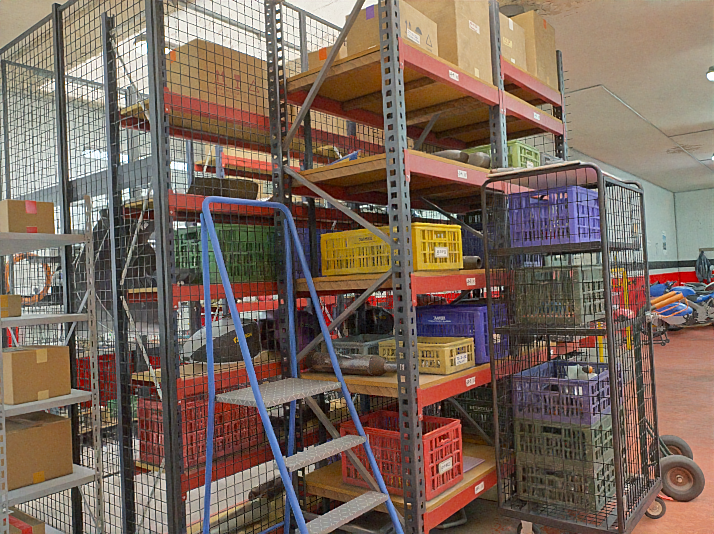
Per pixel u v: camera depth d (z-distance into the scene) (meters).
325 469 3.172
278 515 3.156
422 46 2.951
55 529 3.095
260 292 2.992
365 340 3.494
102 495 2.794
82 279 3.399
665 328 11.080
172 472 2.542
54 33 3.150
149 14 2.586
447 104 3.540
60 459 2.766
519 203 3.117
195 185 2.676
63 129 3.123
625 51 5.237
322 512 3.264
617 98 6.620
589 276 3.065
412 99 3.462
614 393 2.603
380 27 2.590
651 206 13.497
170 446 2.541
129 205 2.842
